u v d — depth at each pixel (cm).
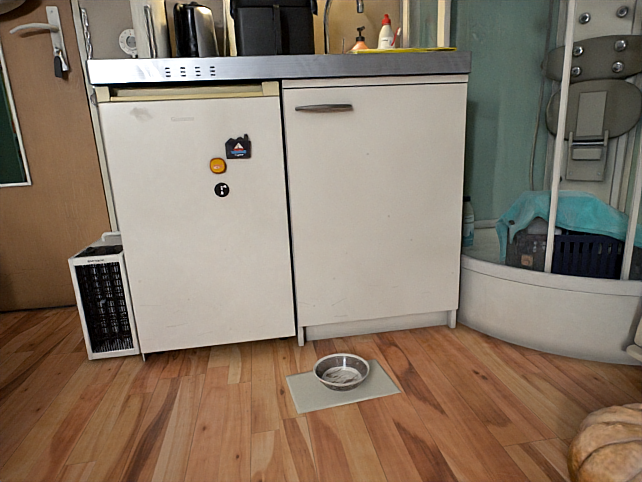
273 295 122.7
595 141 172.3
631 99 158.2
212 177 111.9
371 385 108.1
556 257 124.5
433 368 114.5
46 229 162.9
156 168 109.2
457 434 89.3
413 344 127.9
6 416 102.9
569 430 88.9
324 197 117.9
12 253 163.1
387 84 113.0
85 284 121.0
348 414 97.4
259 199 115.3
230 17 151.7
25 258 164.3
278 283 122.1
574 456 67.8
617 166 170.3
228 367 120.1
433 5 160.9
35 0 144.3
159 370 120.3
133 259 114.0
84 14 147.3
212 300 120.2
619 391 100.9
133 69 100.8
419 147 118.6
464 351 122.4
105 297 122.8
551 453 82.9
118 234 148.9
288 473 81.2
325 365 114.1
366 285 126.5
